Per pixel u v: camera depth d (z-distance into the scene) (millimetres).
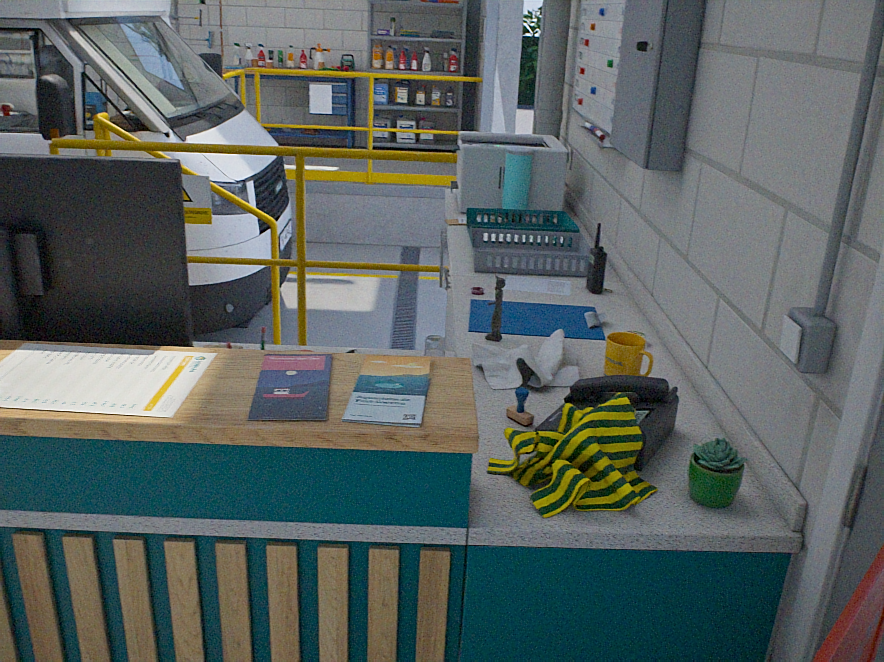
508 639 1268
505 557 1212
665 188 2003
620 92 2104
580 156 3135
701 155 1747
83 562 1210
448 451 1048
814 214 1222
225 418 1050
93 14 4946
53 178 1263
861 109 1058
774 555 1217
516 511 1239
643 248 2182
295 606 1241
